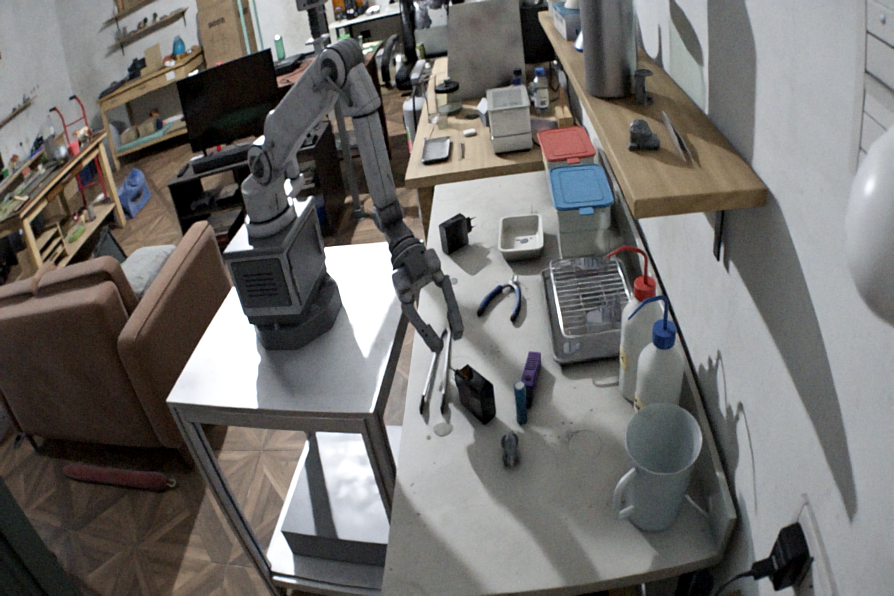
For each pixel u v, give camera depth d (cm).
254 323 121.2
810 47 35.1
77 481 199.9
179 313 197.4
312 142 301.0
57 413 190.4
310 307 121.8
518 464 80.8
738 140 55.2
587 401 87.8
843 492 34.0
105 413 184.4
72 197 542.3
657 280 96.1
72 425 192.0
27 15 469.8
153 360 176.8
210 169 313.3
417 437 88.6
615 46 66.9
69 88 581.5
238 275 114.5
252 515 181.5
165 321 186.6
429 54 423.9
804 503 40.5
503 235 127.8
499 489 78.2
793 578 39.5
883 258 14.5
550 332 99.7
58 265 341.1
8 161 463.4
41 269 237.4
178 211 324.0
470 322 108.7
